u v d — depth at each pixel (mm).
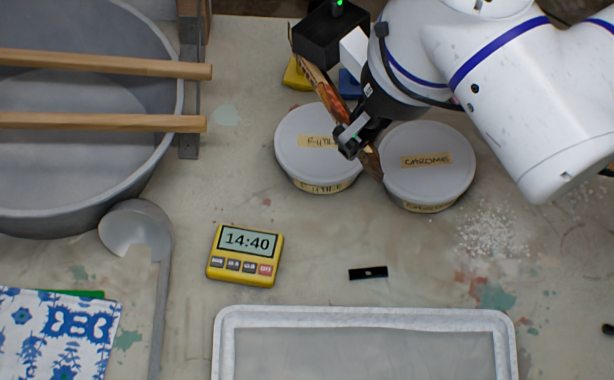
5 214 1538
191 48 1819
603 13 1171
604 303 1625
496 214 1691
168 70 1637
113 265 1637
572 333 1602
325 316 1590
